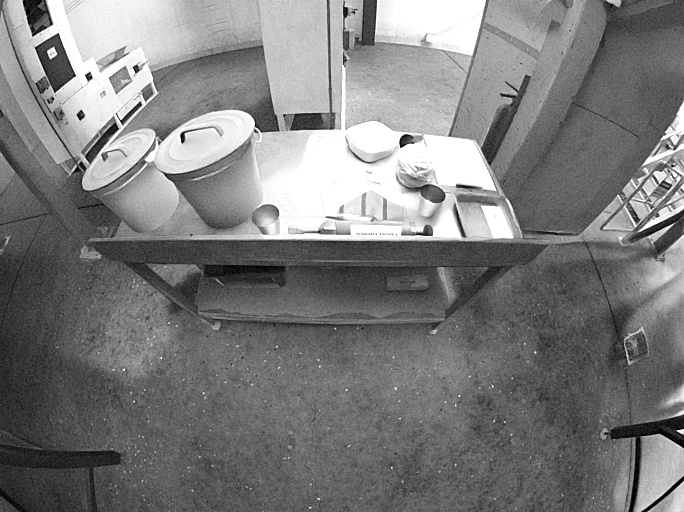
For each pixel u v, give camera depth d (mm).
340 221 629
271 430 1090
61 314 1298
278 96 1897
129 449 910
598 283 1512
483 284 816
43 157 2835
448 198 740
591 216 1522
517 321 1390
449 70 3631
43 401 889
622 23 360
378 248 575
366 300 1187
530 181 1303
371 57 3768
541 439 988
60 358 1114
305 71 1715
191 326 1361
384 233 614
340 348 1330
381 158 818
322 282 1233
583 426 972
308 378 1242
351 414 1148
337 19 1354
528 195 1407
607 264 1608
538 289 1502
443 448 1036
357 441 1074
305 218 691
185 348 1288
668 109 559
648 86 536
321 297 1192
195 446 1000
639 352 1143
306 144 870
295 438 1075
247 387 1202
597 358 1201
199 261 631
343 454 1037
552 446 950
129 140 555
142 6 2887
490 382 1207
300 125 2434
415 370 1265
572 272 1570
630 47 433
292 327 1386
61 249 1631
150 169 553
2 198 2333
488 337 1347
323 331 1378
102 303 1390
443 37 4243
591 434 927
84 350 1188
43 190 993
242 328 1372
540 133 832
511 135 967
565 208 1478
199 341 1317
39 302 1319
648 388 974
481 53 1284
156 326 1343
